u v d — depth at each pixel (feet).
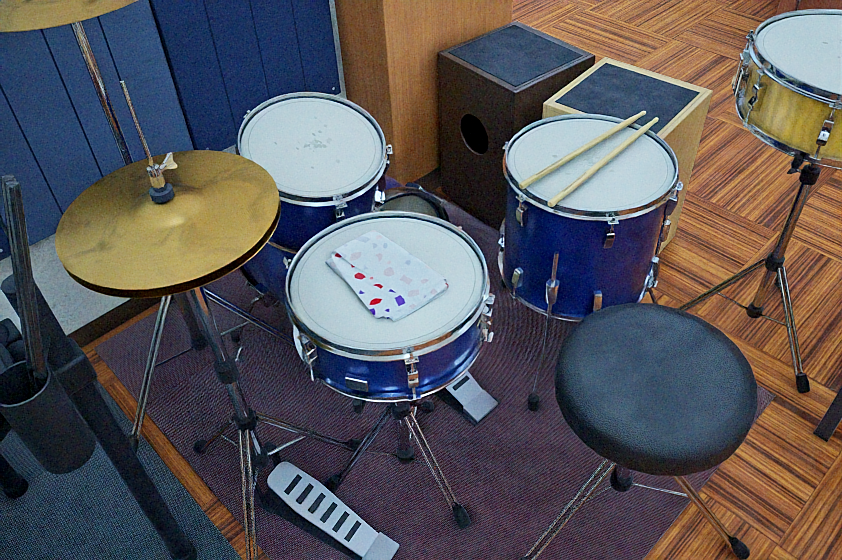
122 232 3.049
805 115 3.984
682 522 4.682
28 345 2.693
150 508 4.054
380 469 5.042
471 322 3.456
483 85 5.973
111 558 4.620
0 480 4.816
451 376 3.584
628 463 3.494
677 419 3.477
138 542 4.697
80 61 4.759
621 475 4.412
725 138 7.930
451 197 7.226
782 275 5.808
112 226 3.086
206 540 4.695
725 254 6.550
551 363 5.679
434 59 6.415
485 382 5.566
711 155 7.700
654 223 4.527
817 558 4.461
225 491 4.955
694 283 6.292
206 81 5.526
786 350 5.702
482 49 6.255
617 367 3.719
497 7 6.676
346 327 3.421
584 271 4.616
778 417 5.244
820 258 6.466
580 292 4.751
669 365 3.719
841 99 3.795
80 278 2.891
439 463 5.060
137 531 4.755
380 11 5.739
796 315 5.971
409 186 5.589
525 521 4.716
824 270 6.351
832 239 6.648
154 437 5.319
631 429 3.454
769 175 7.405
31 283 2.517
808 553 4.488
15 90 4.550
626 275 4.710
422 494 4.888
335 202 4.028
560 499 4.822
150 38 5.031
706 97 5.571
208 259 2.938
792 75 3.985
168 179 3.318
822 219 6.863
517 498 4.840
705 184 7.328
